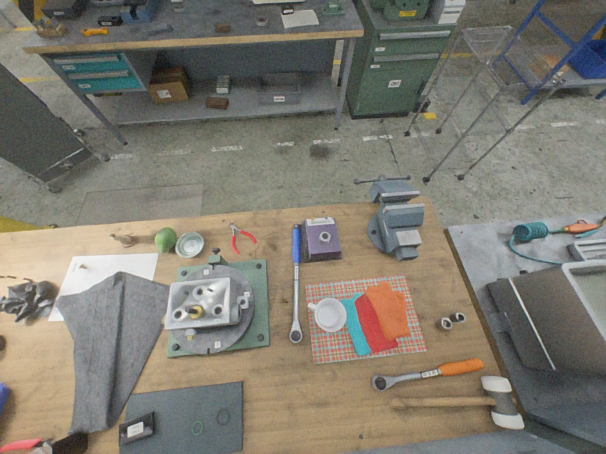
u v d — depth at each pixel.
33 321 0.704
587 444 0.532
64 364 0.655
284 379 0.641
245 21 1.547
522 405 0.698
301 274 0.768
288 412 0.609
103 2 1.602
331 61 2.281
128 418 0.594
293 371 0.649
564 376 0.730
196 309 0.526
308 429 0.594
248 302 0.641
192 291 0.566
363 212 0.871
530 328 0.696
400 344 0.676
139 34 1.474
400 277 0.761
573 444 0.538
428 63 1.887
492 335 0.782
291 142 2.229
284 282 0.757
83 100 1.782
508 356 0.754
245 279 0.669
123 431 0.575
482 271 0.875
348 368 0.653
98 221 1.854
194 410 0.601
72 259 0.788
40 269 0.773
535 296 0.673
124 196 1.957
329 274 0.768
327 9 1.575
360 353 0.645
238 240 0.820
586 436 0.544
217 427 0.586
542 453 0.484
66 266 0.778
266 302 0.715
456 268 0.778
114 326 0.686
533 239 0.933
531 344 0.697
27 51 1.434
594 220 0.971
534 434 0.599
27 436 0.587
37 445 0.574
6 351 0.669
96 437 0.586
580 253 0.876
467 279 0.872
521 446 0.517
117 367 0.648
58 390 0.629
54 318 0.707
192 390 0.620
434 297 0.737
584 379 0.727
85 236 0.826
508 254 0.905
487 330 0.801
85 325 0.685
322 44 2.198
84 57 1.511
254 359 0.662
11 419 0.602
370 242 0.818
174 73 2.111
